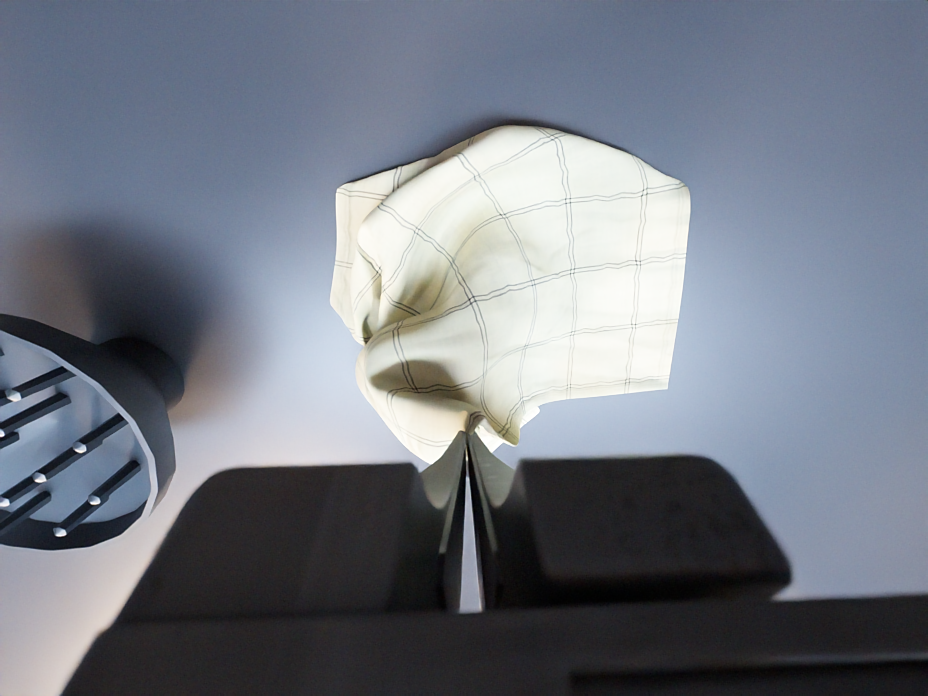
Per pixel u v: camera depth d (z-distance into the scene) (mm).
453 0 166
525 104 183
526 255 190
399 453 263
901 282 230
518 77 179
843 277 227
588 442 267
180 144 183
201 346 225
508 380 215
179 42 168
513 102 183
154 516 275
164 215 195
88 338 219
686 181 201
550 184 194
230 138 183
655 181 190
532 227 201
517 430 203
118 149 183
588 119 187
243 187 192
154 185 190
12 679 343
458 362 165
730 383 253
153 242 200
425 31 170
